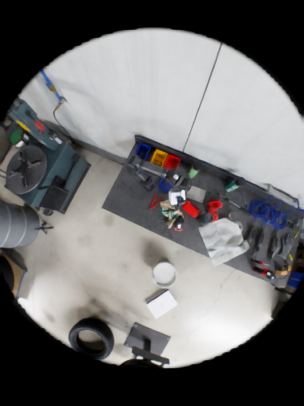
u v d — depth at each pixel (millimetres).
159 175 839
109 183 2241
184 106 813
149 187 1149
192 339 1778
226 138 897
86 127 1592
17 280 1774
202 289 1925
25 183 1464
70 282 1946
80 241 2065
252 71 475
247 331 1769
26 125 1184
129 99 937
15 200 2194
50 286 1928
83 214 2145
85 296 1908
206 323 1824
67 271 1977
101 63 731
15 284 1759
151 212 1245
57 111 1487
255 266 1145
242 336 1754
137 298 1907
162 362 1287
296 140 644
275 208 1245
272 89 495
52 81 1012
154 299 1861
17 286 1754
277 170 923
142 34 504
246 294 1895
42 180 1596
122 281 1954
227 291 1912
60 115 1554
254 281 1931
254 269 1114
